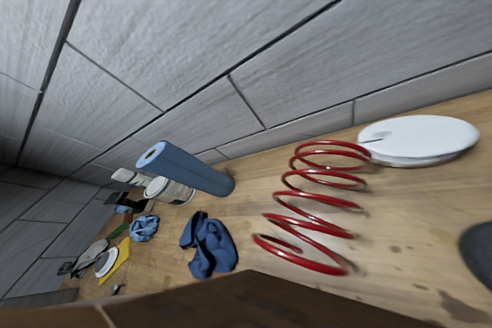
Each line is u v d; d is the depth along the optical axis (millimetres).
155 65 258
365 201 246
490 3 174
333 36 209
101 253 559
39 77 291
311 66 246
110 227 616
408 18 189
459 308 147
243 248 301
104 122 401
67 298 467
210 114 355
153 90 304
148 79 282
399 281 176
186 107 339
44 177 792
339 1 183
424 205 207
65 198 825
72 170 743
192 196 515
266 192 364
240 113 347
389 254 194
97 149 537
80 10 198
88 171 744
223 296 146
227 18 198
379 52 224
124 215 627
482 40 205
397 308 165
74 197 856
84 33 222
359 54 227
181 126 399
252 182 411
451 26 194
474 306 144
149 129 418
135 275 408
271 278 227
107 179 843
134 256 464
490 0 172
